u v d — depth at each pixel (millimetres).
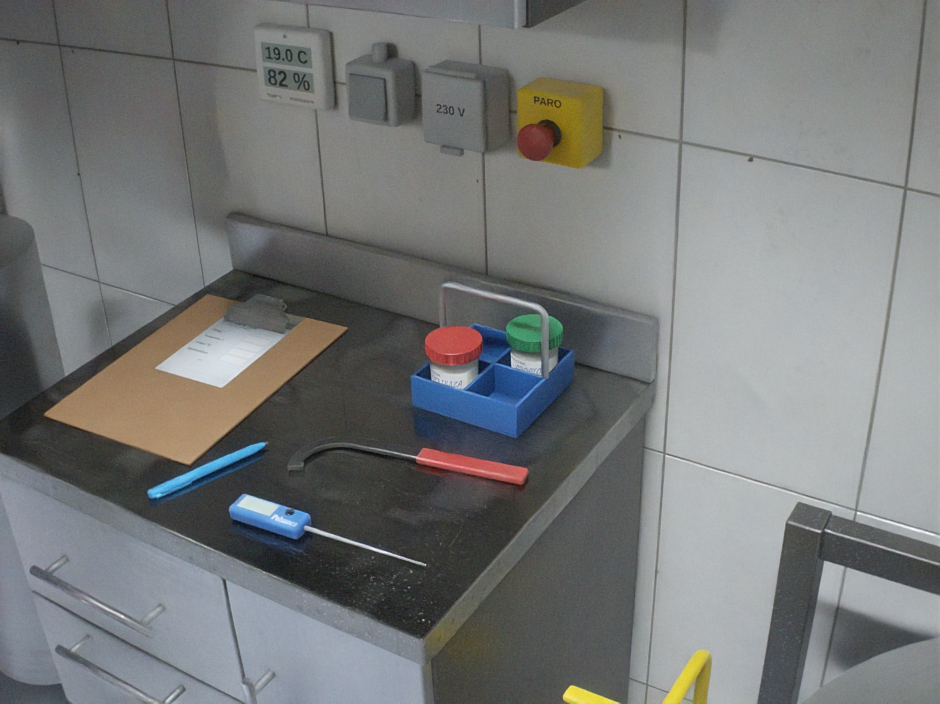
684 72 1235
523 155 1278
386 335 1532
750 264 1298
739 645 1557
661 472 1495
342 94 1485
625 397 1394
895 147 1149
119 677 1455
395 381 1438
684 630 1596
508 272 1477
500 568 1173
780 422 1369
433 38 1377
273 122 1566
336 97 1492
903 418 1280
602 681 1580
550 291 1447
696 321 1368
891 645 1425
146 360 1491
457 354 1334
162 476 1287
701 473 1462
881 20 1096
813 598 1260
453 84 1321
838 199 1208
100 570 1349
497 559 1163
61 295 2002
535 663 1348
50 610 1475
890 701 976
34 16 1723
